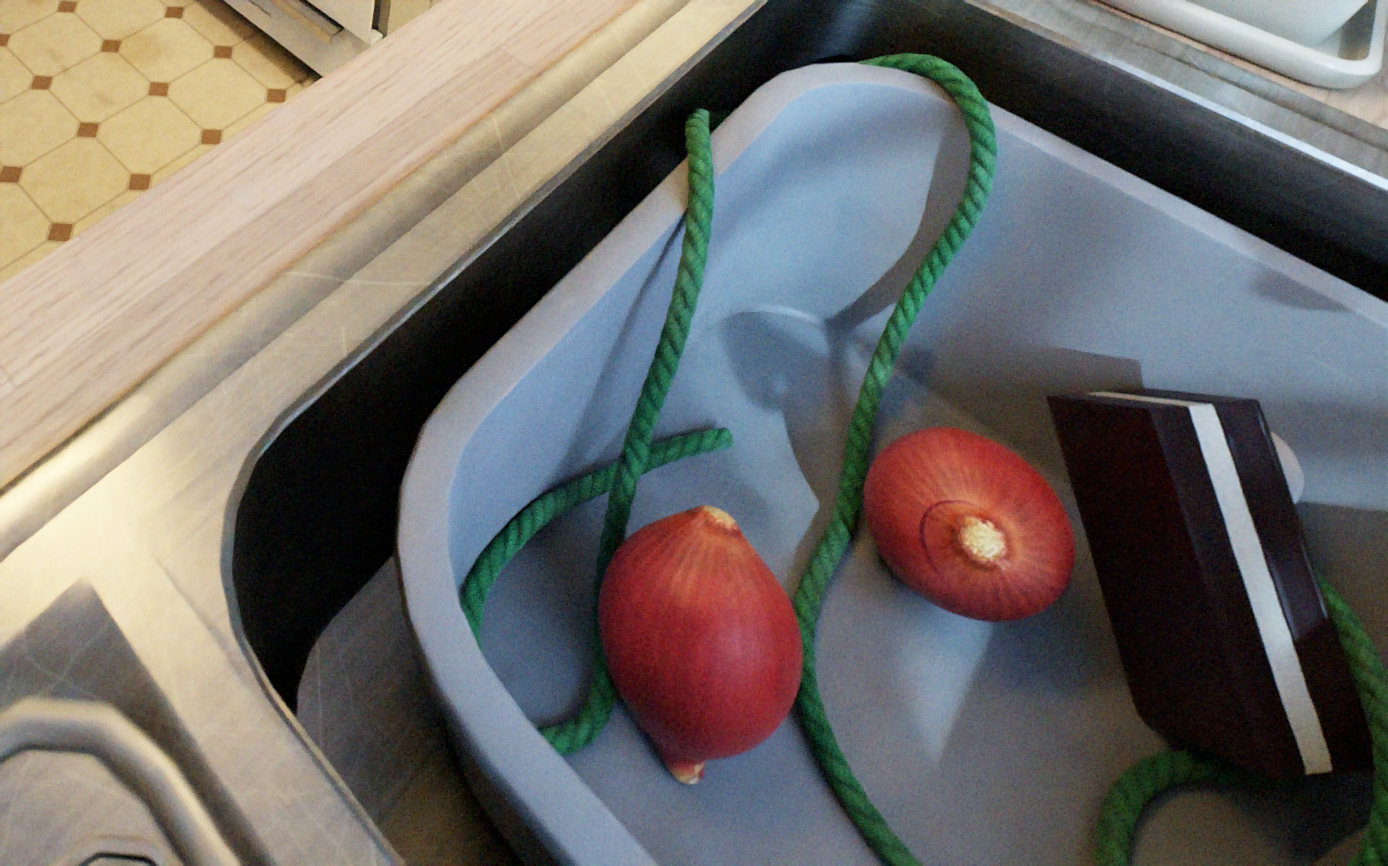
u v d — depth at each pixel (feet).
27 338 0.969
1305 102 1.256
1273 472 1.117
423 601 0.853
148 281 1.023
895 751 1.169
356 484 1.142
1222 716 1.085
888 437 1.471
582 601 1.288
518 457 1.153
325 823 0.677
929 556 1.182
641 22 1.350
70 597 0.783
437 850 1.101
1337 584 1.195
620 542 1.265
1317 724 1.051
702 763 1.121
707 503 1.389
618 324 1.209
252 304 0.990
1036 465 1.439
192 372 0.930
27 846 0.680
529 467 1.216
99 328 0.979
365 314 0.990
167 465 0.867
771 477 1.420
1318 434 1.172
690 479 1.415
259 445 0.887
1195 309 1.222
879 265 1.516
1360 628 1.086
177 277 1.028
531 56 1.310
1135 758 1.169
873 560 1.335
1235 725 1.069
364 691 1.218
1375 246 1.187
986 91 1.455
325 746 1.173
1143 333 1.275
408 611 0.851
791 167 1.460
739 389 1.526
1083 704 1.211
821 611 1.285
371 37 4.877
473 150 1.159
